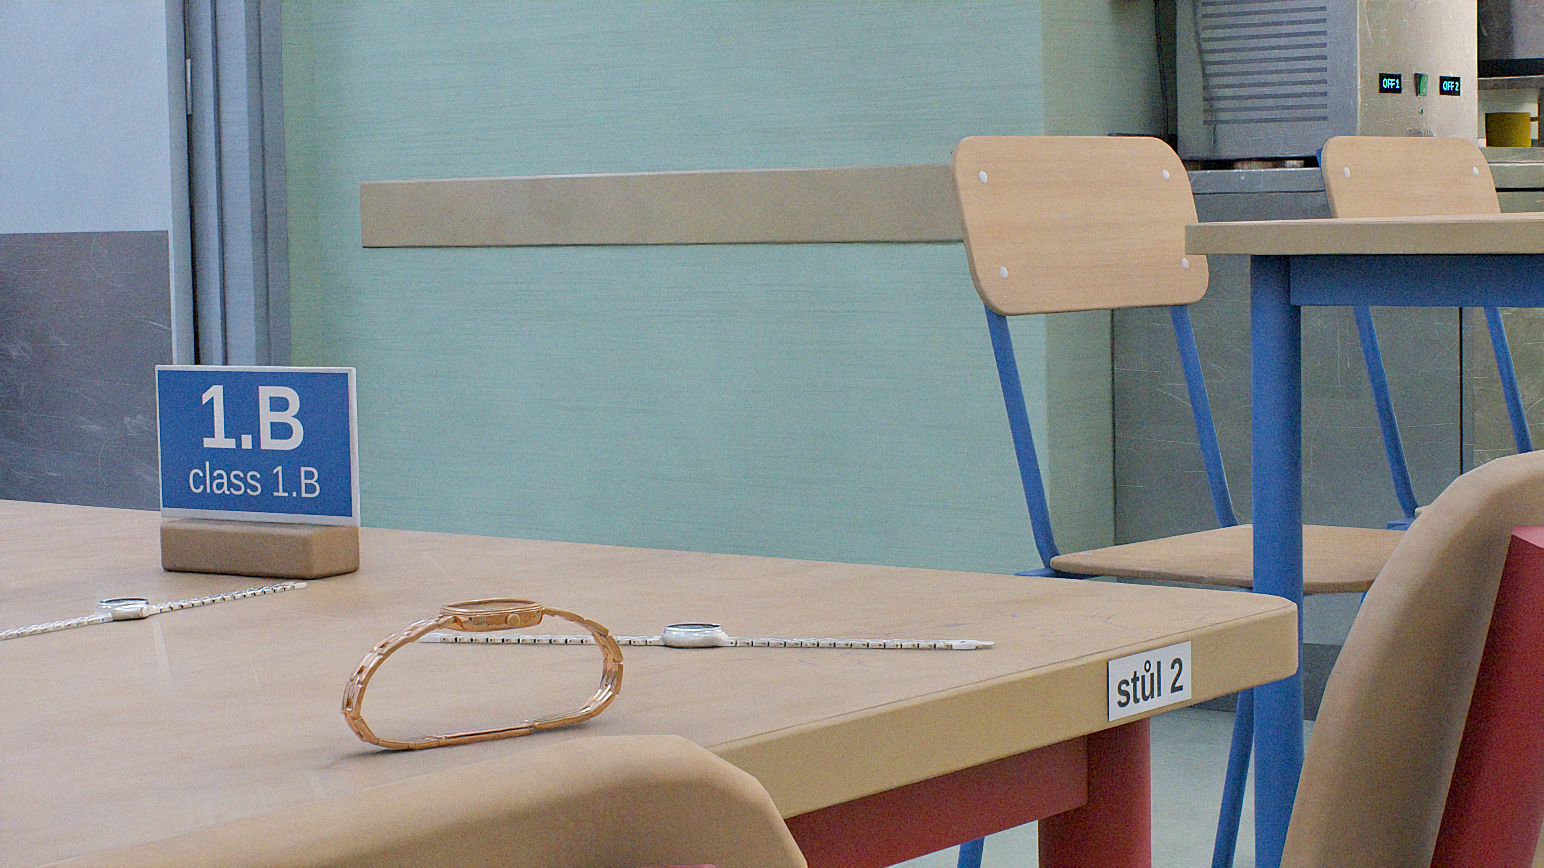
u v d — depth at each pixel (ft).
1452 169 10.619
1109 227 9.320
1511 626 1.639
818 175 15.296
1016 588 3.546
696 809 0.882
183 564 3.874
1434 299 7.407
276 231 17.489
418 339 17.313
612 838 0.852
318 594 3.627
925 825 3.080
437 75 17.057
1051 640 3.122
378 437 17.592
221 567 3.839
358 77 17.482
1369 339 9.996
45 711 2.800
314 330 17.796
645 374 16.191
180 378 3.915
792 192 15.414
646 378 16.188
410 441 17.418
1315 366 14.192
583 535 16.576
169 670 3.040
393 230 17.352
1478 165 10.781
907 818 3.055
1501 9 15.886
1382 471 14.003
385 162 17.385
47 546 4.222
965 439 14.844
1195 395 9.556
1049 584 3.577
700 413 15.957
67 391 18.334
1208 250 7.634
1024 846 11.780
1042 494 8.840
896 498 15.149
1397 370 13.914
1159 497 14.809
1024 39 14.443
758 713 2.712
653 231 16.051
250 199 17.364
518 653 3.110
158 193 17.639
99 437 18.161
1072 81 14.600
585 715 2.655
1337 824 1.614
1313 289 7.629
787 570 3.769
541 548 4.072
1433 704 1.671
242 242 17.431
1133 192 9.454
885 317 15.111
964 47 14.675
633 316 16.217
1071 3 14.572
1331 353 14.132
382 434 17.568
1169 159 9.638
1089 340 14.788
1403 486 9.951
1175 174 9.645
